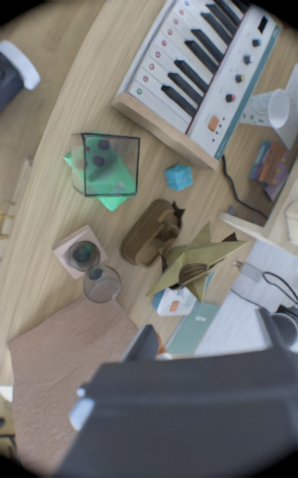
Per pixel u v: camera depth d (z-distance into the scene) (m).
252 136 0.574
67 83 0.334
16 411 0.321
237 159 0.578
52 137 0.355
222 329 0.814
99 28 0.321
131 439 0.071
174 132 0.390
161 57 0.344
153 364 0.103
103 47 0.336
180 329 0.717
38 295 0.447
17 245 0.391
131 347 0.145
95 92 0.360
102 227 0.461
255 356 0.088
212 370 0.088
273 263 0.729
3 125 0.868
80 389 0.117
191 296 0.622
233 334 0.776
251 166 0.614
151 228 0.470
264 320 0.130
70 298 0.487
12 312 0.431
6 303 0.419
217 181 0.571
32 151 0.964
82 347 0.381
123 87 0.353
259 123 0.469
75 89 0.343
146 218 0.486
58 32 0.820
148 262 0.500
